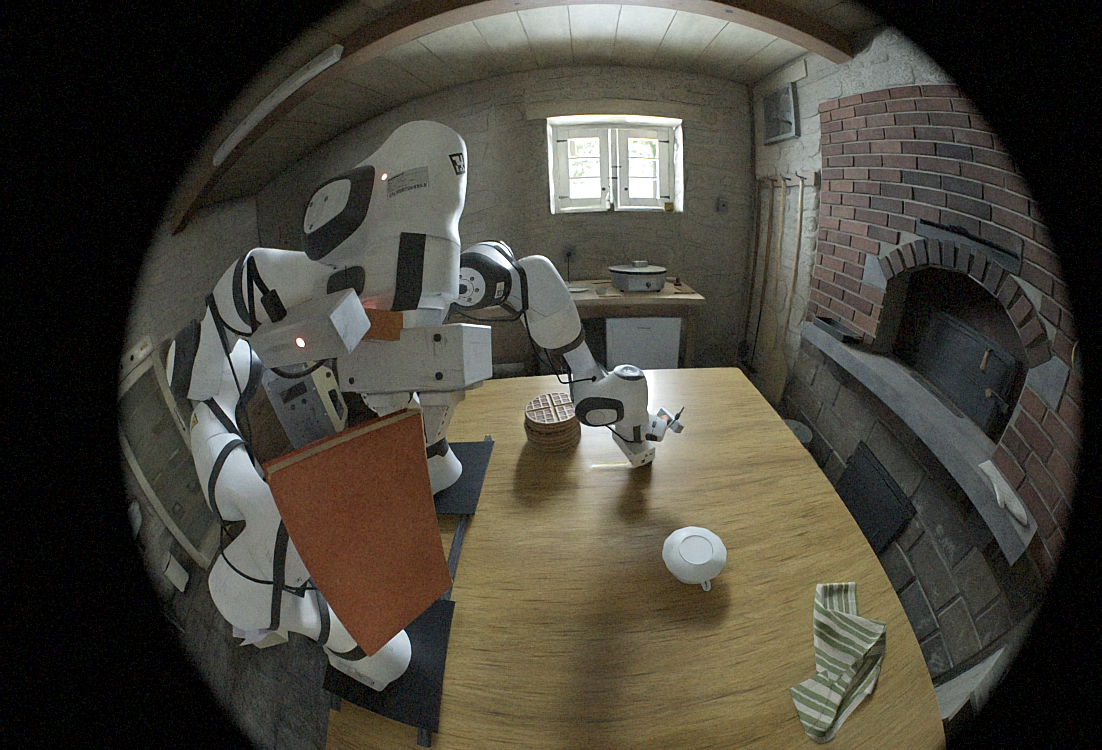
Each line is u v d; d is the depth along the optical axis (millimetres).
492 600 565
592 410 710
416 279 192
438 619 490
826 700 302
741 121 1601
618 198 2231
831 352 1207
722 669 425
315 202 157
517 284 527
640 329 2016
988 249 337
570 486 846
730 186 1946
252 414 1631
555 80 1430
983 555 405
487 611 542
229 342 224
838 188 1052
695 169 1883
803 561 594
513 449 977
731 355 2783
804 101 967
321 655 763
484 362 252
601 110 1601
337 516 170
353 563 183
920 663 265
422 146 165
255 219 1449
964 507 554
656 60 1257
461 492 789
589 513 768
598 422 732
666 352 2114
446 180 189
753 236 2141
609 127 1865
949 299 689
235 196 999
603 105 1576
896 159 598
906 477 901
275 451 1915
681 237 2200
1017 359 361
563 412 947
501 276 487
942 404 730
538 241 2184
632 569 633
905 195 649
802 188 1297
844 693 299
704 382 1303
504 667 443
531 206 2027
